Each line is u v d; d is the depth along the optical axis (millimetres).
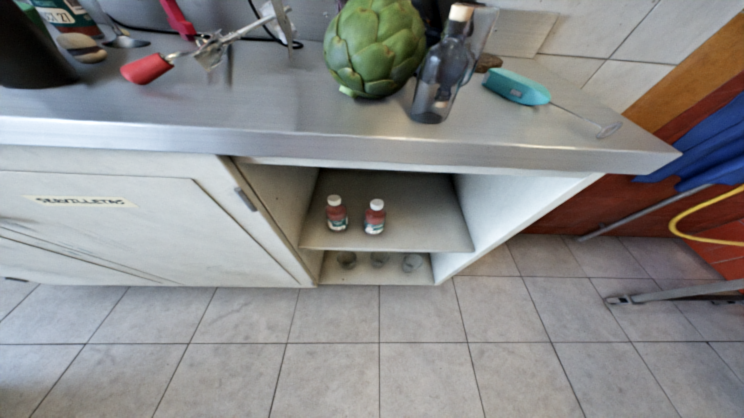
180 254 523
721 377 851
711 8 405
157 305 881
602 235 1296
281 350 810
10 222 384
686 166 725
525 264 1126
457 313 941
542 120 265
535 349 870
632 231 1244
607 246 1241
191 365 763
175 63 305
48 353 758
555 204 368
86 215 358
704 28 431
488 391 772
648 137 254
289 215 488
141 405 689
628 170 256
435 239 609
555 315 964
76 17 322
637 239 1292
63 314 838
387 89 236
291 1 385
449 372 801
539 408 751
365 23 189
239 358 785
